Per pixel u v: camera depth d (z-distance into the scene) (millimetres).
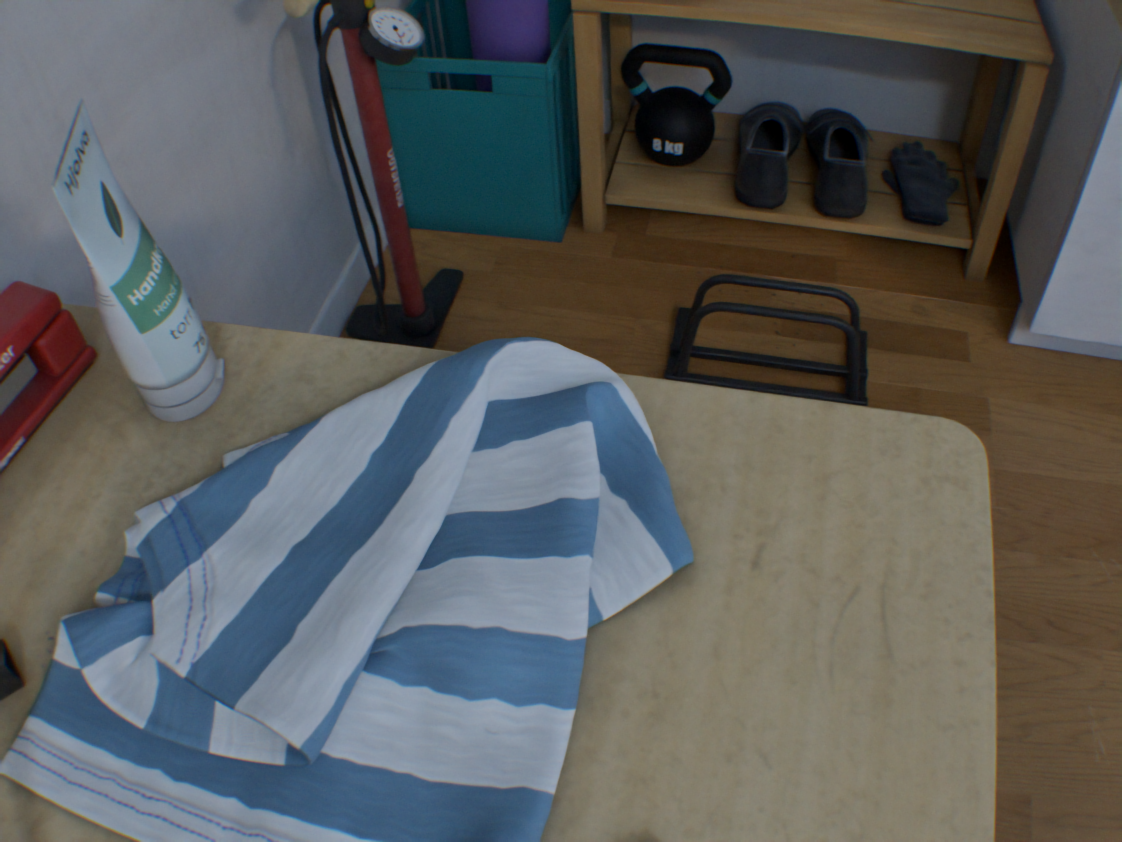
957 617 330
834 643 327
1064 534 1175
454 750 301
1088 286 1213
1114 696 1021
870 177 1560
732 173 1579
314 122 1296
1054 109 1241
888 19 1234
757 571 348
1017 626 1095
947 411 1321
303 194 1301
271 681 300
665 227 1607
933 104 1596
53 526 374
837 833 283
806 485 372
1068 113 1174
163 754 305
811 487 372
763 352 1411
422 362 425
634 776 300
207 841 285
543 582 327
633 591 339
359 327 1463
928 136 1646
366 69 1102
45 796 294
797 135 1576
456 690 307
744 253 1556
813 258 1542
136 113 900
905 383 1359
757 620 335
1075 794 949
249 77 1104
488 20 1324
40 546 368
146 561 338
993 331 1419
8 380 391
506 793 289
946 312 1450
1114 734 990
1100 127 1047
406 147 1503
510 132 1439
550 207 1537
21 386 400
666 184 1564
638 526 350
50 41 750
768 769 299
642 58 1474
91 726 312
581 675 325
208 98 1025
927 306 1460
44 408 409
